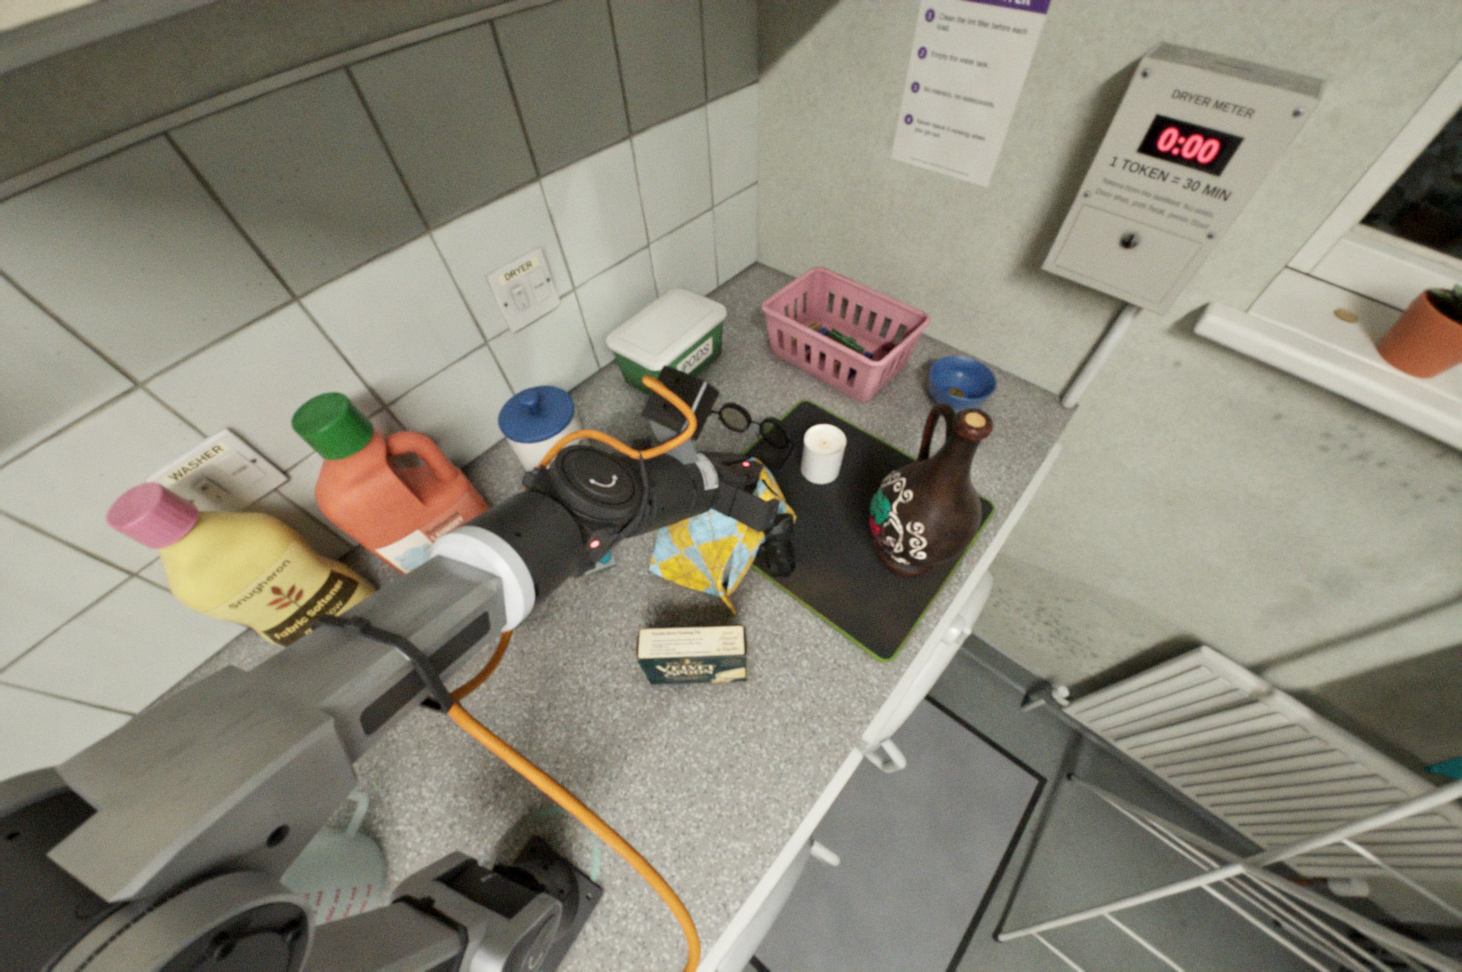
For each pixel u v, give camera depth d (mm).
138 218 358
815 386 803
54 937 101
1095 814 1215
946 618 645
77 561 438
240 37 348
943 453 465
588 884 451
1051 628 1151
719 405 788
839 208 814
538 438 627
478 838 479
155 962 100
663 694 550
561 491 289
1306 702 811
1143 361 660
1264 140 404
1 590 402
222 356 449
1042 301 699
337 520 511
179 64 332
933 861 1176
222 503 506
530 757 519
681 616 599
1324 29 376
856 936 1104
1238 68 406
